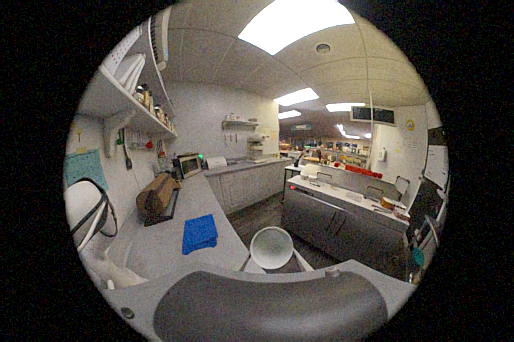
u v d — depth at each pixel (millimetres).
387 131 958
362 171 770
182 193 744
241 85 1513
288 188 1092
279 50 597
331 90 1264
